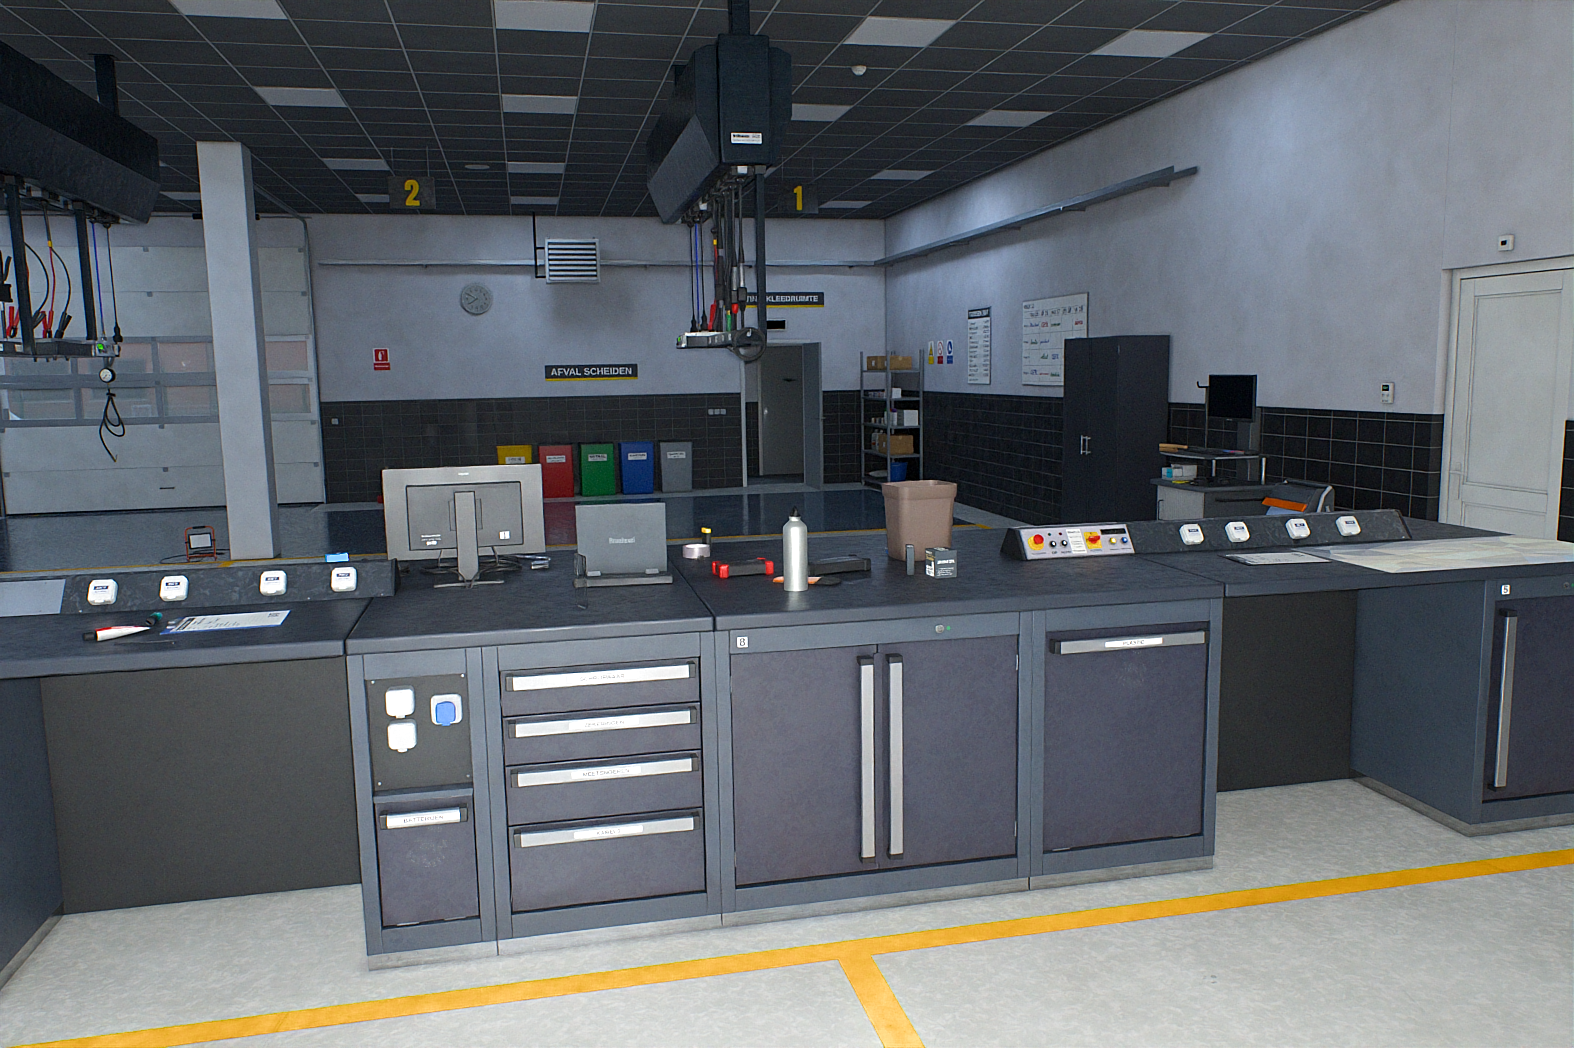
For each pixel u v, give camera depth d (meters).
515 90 8.922
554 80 8.637
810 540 4.962
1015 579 3.980
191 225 15.153
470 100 9.222
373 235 15.647
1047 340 11.992
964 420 14.393
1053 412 11.948
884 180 13.557
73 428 15.088
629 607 3.625
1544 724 4.231
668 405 16.792
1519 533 6.502
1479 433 6.743
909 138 11.080
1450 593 4.242
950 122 10.383
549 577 4.180
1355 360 7.580
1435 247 6.874
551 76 8.519
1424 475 7.031
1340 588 3.942
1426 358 6.982
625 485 16.355
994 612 3.678
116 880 3.823
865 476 17.574
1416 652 4.420
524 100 9.224
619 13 7.047
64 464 15.119
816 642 3.572
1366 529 4.707
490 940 3.468
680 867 3.581
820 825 3.664
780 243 16.853
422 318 15.917
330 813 3.945
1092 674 3.805
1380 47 7.233
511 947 3.491
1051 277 11.867
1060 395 11.791
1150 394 9.737
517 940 3.492
